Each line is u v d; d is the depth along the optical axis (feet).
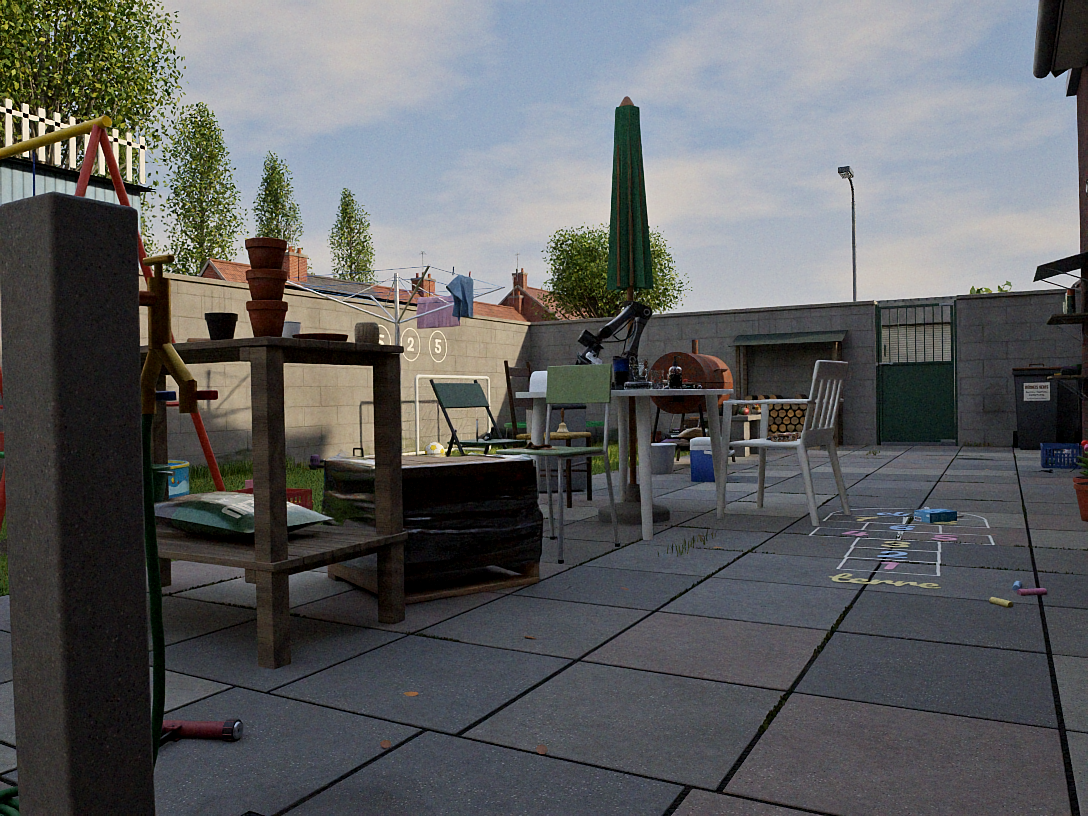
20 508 3.343
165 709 6.122
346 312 30.904
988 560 10.955
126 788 3.451
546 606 9.059
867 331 34.972
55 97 42.633
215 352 7.879
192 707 6.163
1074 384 31.375
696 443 21.665
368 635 8.037
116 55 40.688
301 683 6.680
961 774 4.852
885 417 34.876
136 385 3.522
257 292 7.254
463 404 15.758
